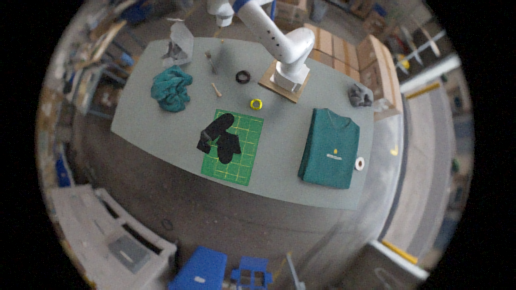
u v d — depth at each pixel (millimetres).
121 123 544
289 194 521
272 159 534
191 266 811
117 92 1196
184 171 1307
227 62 574
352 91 549
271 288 1140
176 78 472
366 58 856
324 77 572
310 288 1122
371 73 803
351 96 558
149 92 560
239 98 556
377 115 921
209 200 1282
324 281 1135
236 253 1218
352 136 511
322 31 1032
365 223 1244
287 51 273
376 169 1319
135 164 1302
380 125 1378
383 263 643
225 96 557
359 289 630
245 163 529
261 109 552
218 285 678
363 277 775
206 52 566
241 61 575
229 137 526
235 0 188
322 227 1254
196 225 1249
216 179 524
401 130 1380
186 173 1305
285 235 1248
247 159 530
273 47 275
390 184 1296
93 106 1116
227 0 263
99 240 332
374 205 1269
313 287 1123
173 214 1255
